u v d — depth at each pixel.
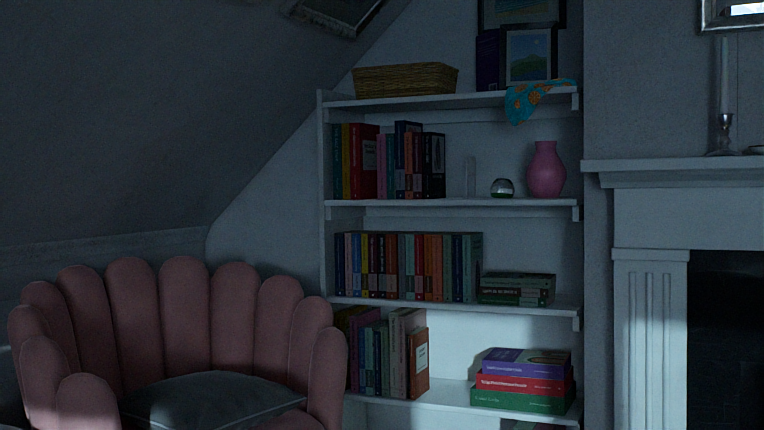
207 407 1.780
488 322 2.413
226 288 2.297
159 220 2.507
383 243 2.260
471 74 2.390
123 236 2.414
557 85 2.005
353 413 2.509
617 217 1.872
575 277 2.293
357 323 2.314
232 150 2.453
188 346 2.252
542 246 2.329
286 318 2.237
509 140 2.352
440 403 2.205
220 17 1.835
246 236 2.772
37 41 1.496
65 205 2.046
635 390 1.875
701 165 1.709
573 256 2.292
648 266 1.848
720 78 1.760
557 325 2.323
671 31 1.868
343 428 2.442
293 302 2.246
